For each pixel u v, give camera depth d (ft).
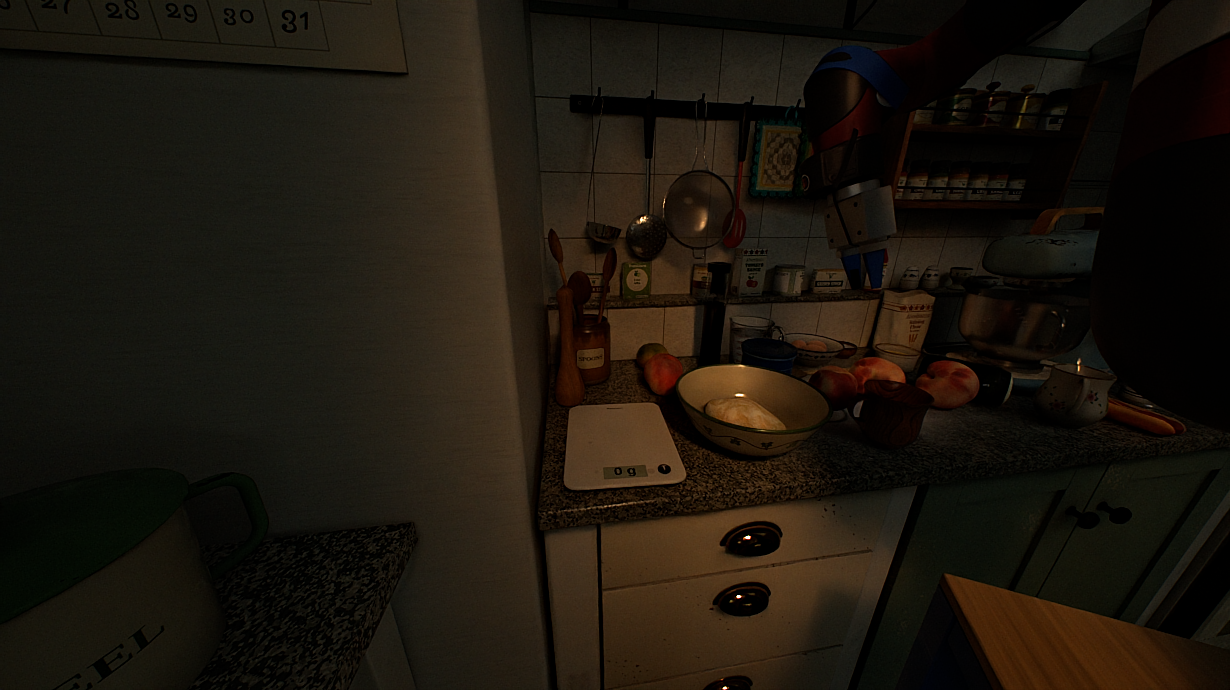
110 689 0.744
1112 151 3.372
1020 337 2.366
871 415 1.827
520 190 1.717
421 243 1.097
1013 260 2.354
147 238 0.987
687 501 1.523
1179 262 0.531
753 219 3.056
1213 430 2.017
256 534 1.135
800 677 2.275
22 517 0.759
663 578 1.782
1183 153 0.526
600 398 2.373
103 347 1.057
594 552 1.696
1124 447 1.870
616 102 2.591
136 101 0.892
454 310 1.178
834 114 1.576
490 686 1.814
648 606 1.833
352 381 1.202
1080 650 0.990
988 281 3.381
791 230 3.140
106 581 0.721
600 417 2.025
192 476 1.225
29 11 0.806
